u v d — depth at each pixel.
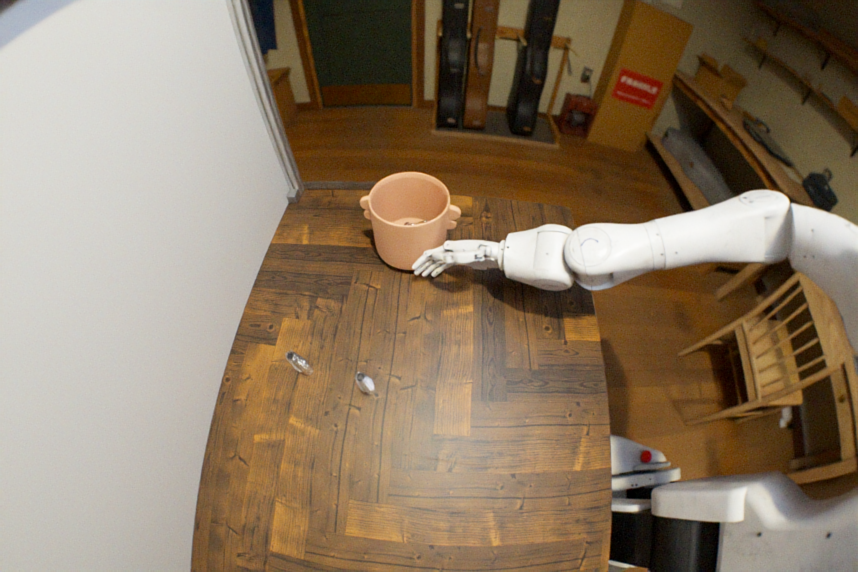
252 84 0.485
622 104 1.840
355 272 0.648
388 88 2.231
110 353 0.267
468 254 0.491
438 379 0.536
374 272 0.648
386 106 2.383
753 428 1.020
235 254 0.554
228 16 0.348
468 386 0.529
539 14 1.332
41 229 0.158
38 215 0.152
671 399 1.164
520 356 0.556
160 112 0.295
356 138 2.125
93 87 0.174
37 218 0.151
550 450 0.468
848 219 0.622
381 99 2.326
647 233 0.372
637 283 1.496
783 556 0.093
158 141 0.308
